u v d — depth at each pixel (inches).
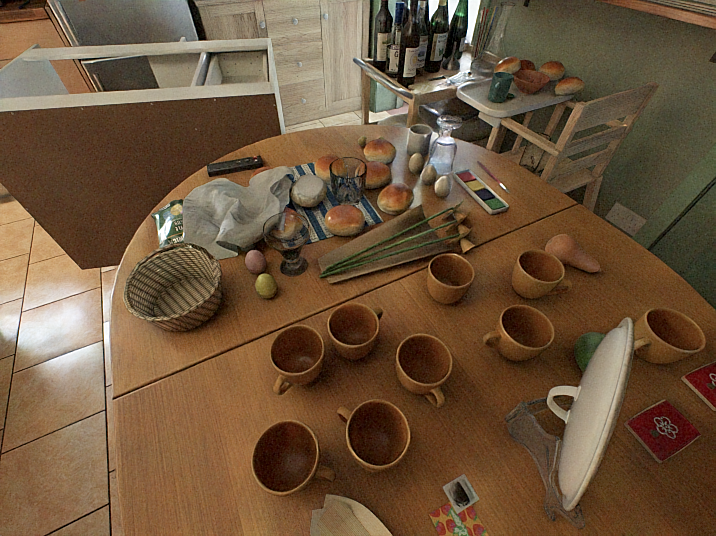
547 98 51.23
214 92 45.09
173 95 44.36
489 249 31.64
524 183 38.60
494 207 34.91
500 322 22.79
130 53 55.50
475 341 25.30
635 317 26.83
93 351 55.99
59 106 41.96
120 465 19.78
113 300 27.46
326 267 29.03
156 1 66.70
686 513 18.51
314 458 19.23
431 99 52.26
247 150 42.75
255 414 21.72
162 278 27.35
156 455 20.13
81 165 47.52
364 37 98.52
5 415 49.31
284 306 27.22
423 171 37.22
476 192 36.56
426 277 26.85
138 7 66.09
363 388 22.89
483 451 20.43
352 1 90.97
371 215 34.54
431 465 19.92
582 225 33.96
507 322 24.91
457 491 18.97
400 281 29.02
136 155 47.90
